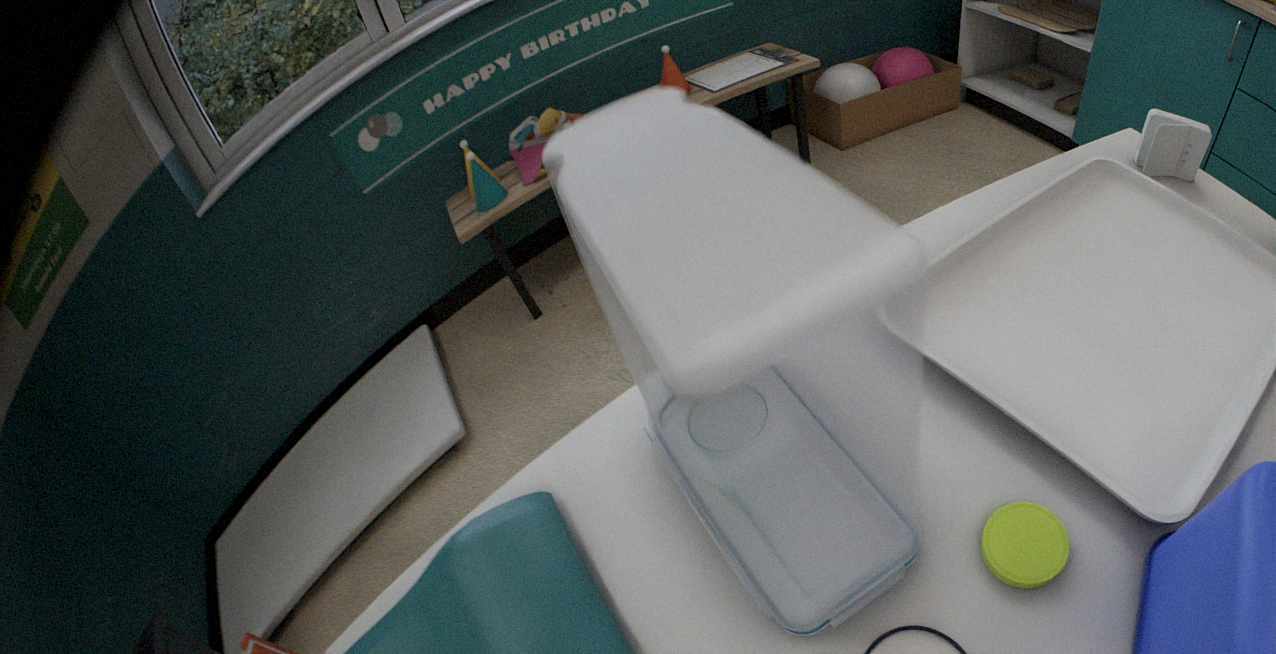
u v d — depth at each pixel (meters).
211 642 0.890
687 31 1.388
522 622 0.333
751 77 1.414
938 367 0.476
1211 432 0.452
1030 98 1.901
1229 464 0.442
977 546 0.407
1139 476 0.431
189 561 0.907
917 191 1.744
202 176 0.560
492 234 1.196
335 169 0.880
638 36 1.293
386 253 1.188
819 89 1.760
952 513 0.418
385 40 0.801
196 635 0.828
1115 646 0.376
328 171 0.865
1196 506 0.424
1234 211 0.614
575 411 1.343
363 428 1.239
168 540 0.819
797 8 1.558
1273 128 1.189
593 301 1.520
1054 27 1.524
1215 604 0.282
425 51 0.857
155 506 0.784
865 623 0.382
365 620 0.361
